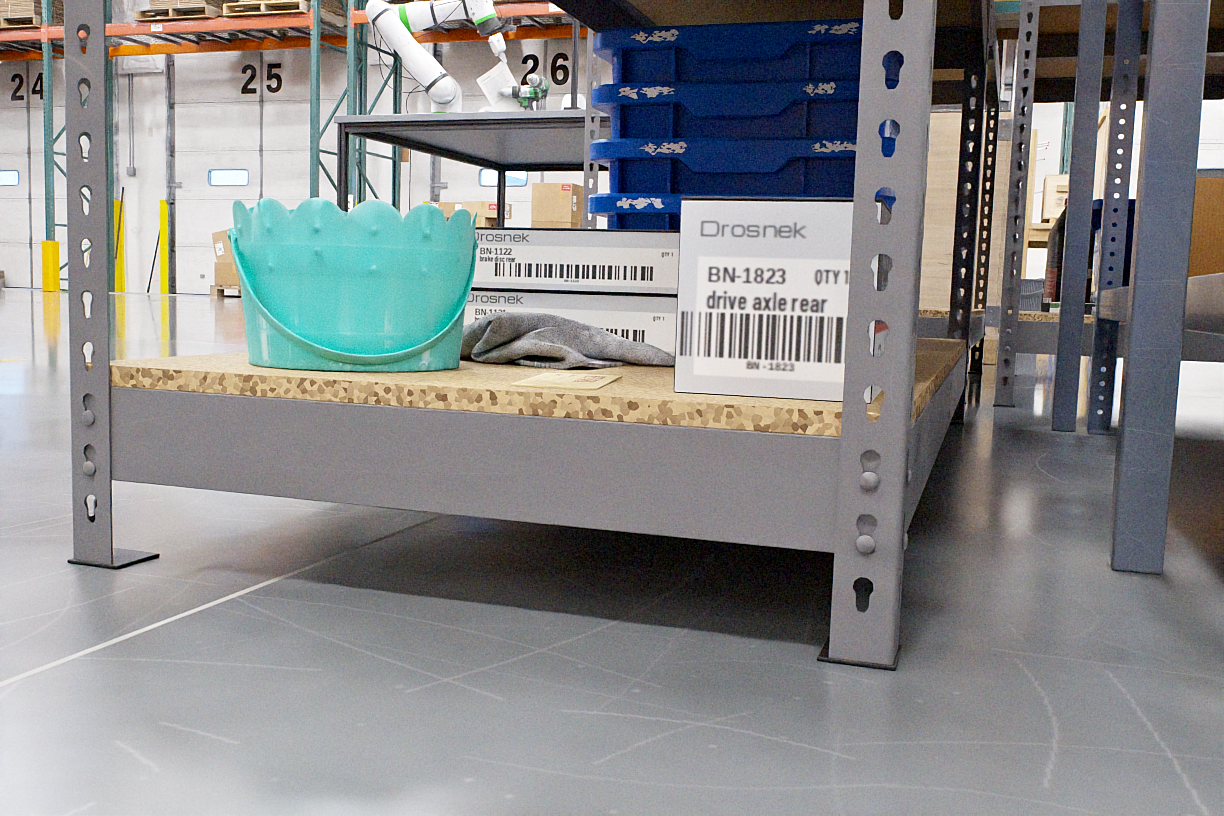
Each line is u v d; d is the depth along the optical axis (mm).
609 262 1178
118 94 15141
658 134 1598
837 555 684
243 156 14565
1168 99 909
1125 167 1990
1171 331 924
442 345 892
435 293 874
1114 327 2019
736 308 749
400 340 860
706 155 1553
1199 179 2419
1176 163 912
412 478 771
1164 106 910
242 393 809
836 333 733
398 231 842
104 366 840
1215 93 3356
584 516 735
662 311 1170
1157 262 923
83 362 846
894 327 661
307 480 797
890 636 679
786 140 1518
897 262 657
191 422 824
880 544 675
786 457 690
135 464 843
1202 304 978
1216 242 2421
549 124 4315
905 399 664
